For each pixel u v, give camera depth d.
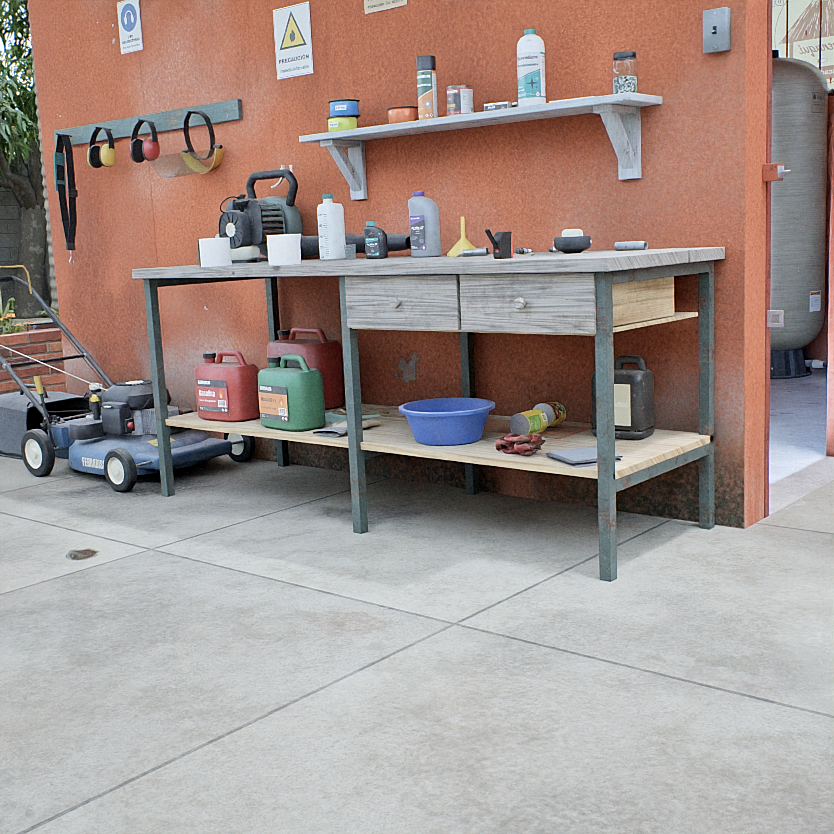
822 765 1.876
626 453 3.085
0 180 15.065
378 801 1.826
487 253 3.465
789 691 2.174
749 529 3.316
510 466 3.067
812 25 6.639
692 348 3.339
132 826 1.784
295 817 1.788
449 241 3.875
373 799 1.833
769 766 1.881
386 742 2.037
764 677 2.246
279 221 4.129
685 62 3.212
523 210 3.655
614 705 2.148
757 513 3.387
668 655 2.383
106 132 4.916
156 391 4.041
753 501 3.357
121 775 1.957
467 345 3.820
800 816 1.721
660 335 3.401
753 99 3.151
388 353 4.145
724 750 1.946
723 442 3.321
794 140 6.059
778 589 2.771
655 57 3.269
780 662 2.318
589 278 2.777
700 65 3.184
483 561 3.120
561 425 3.560
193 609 2.827
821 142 6.144
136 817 1.811
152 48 4.756
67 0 5.096
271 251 3.512
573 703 2.166
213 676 2.384
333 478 4.283
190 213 4.764
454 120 3.534
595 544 3.235
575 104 3.242
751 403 3.293
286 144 4.321
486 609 2.725
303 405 3.648
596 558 3.099
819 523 3.345
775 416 5.167
